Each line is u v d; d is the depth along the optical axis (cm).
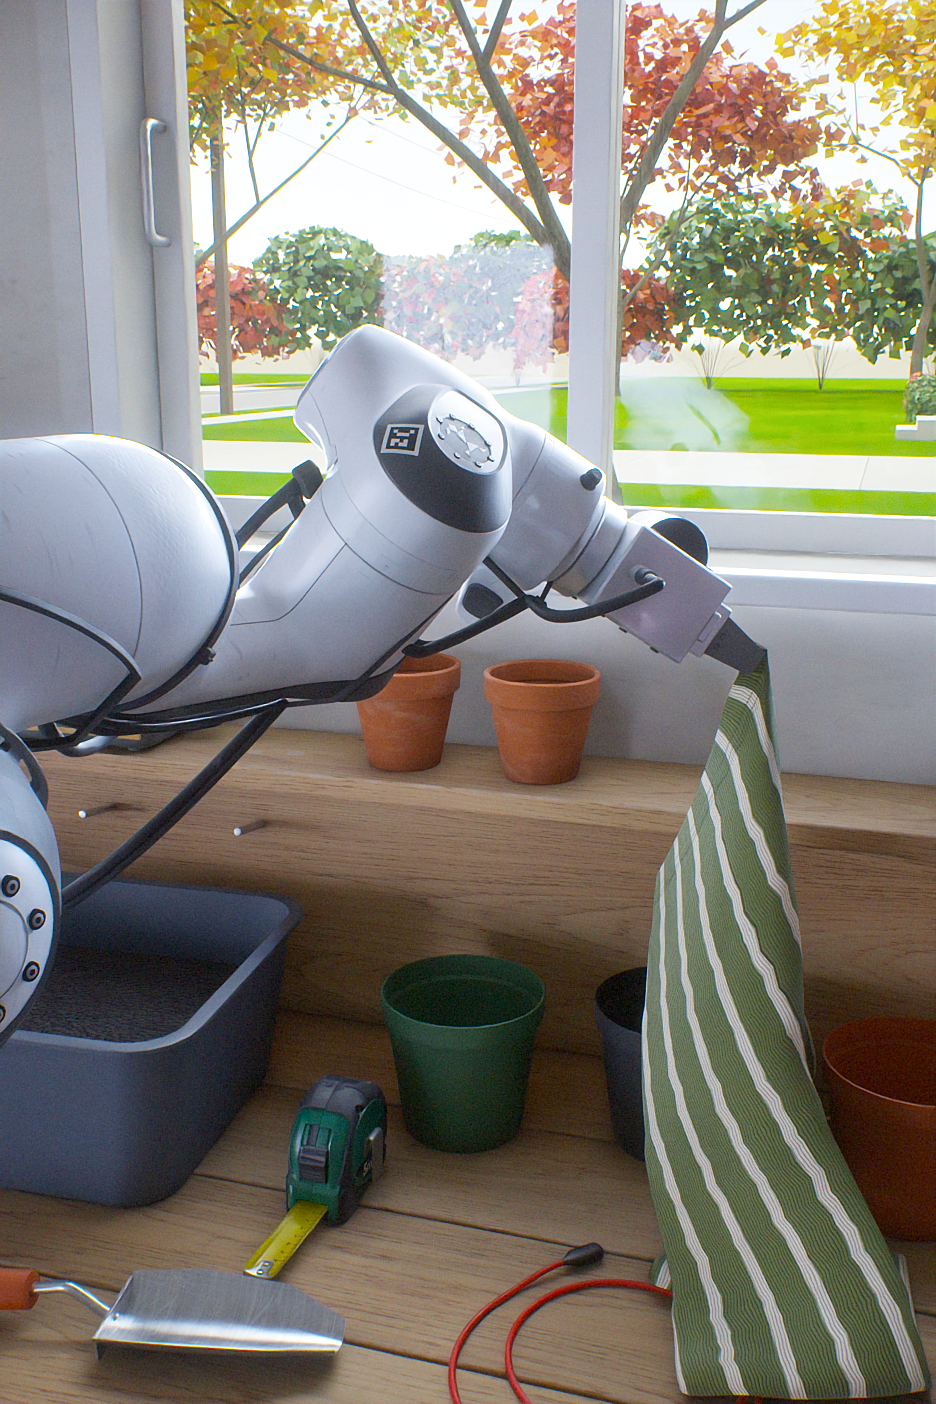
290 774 115.0
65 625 48.7
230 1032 108.6
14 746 45.3
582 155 115.6
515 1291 93.3
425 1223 101.0
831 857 114.1
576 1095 118.4
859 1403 83.9
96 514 50.1
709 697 116.2
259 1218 101.6
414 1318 91.1
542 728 109.4
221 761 75.1
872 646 111.2
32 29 119.9
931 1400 84.1
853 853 113.4
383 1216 101.8
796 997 87.6
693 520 122.8
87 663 50.3
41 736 122.2
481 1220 101.4
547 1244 98.7
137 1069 97.3
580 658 118.7
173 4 123.3
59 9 118.8
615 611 81.3
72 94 120.3
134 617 51.3
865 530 118.7
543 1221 101.3
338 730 127.2
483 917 124.8
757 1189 88.1
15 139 122.8
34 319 126.4
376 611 73.9
